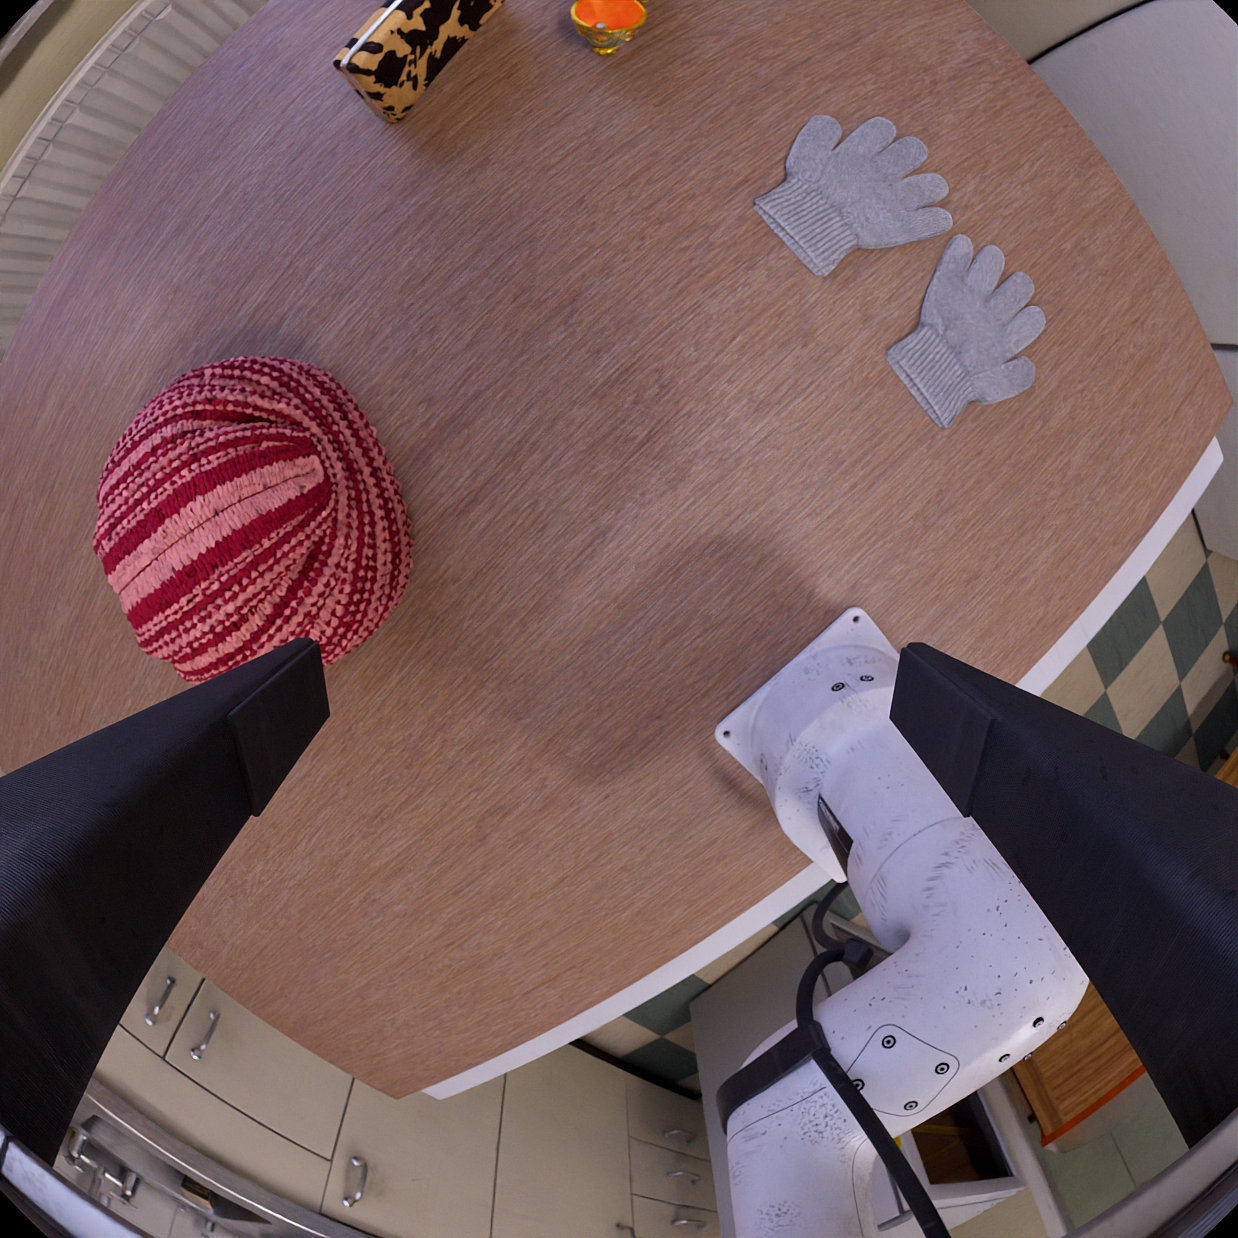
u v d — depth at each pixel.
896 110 0.306
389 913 0.479
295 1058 0.834
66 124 0.294
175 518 0.232
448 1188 0.805
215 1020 0.734
